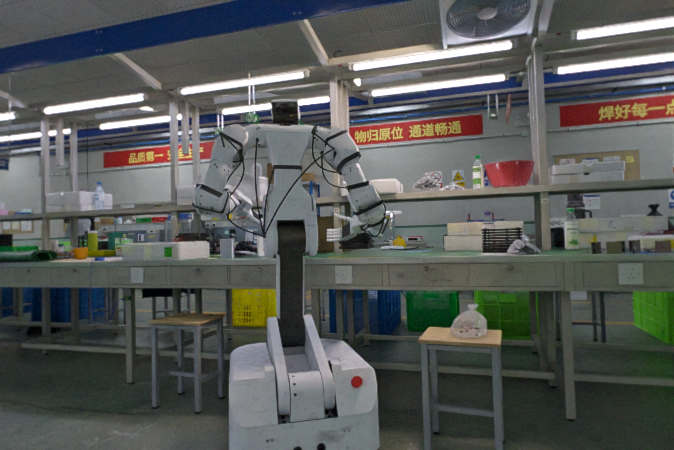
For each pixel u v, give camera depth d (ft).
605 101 21.102
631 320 13.370
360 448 4.937
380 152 24.200
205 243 8.761
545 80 10.916
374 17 15.257
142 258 8.203
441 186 23.197
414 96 11.840
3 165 29.080
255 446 4.686
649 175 20.506
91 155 29.950
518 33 7.614
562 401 7.216
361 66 8.564
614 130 20.963
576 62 8.999
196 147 11.050
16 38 16.049
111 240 12.767
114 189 29.327
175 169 10.218
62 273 8.590
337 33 16.381
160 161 28.314
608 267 5.899
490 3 7.059
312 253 6.068
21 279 8.891
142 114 12.061
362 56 8.536
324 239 10.172
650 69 10.272
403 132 23.848
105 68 19.044
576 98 21.238
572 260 6.014
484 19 7.291
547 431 6.156
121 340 12.635
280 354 5.423
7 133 13.486
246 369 5.286
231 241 7.912
